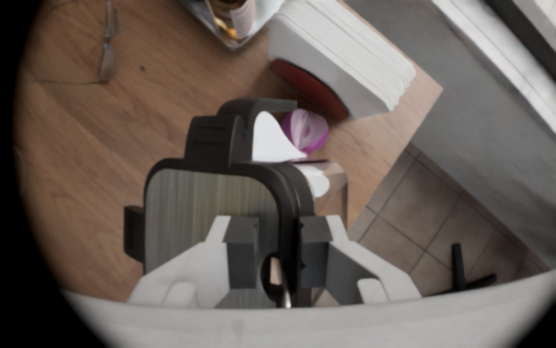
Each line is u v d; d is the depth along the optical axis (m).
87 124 0.370
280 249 0.090
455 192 1.313
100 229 0.366
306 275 0.080
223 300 0.097
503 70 0.501
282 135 0.292
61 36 0.365
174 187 0.110
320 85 0.334
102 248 0.365
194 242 0.104
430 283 1.270
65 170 0.360
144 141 0.385
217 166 0.103
